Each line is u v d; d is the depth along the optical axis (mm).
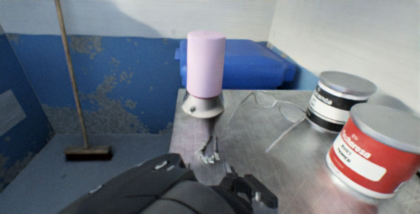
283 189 292
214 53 381
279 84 810
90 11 1085
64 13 1084
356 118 276
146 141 1533
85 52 1209
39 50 1187
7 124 1138
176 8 1100
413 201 285
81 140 1511
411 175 258
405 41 435
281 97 552
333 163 321
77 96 1170
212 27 1167
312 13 776
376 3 505
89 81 1318
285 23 1002
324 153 363
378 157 258
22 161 1247
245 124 432
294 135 406
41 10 1070
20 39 1147
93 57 1229
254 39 1220
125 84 1344
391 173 257
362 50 545
